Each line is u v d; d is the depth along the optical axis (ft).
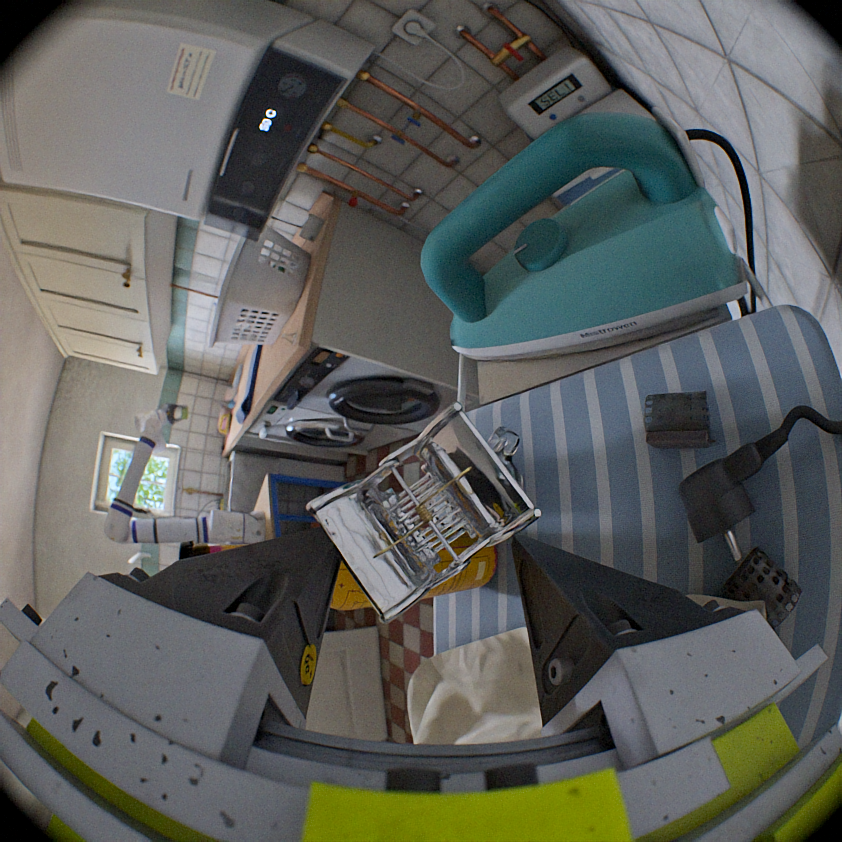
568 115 1.724
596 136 0.343
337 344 2.859
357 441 5.929
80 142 0.843
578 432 0.734
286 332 3.168
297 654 0.182
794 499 0.336
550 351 0.867
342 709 4.787
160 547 6.047
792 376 0.362
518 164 0.441
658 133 0.308
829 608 0.221
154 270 2.944
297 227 3.614
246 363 6.244
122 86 0.668
